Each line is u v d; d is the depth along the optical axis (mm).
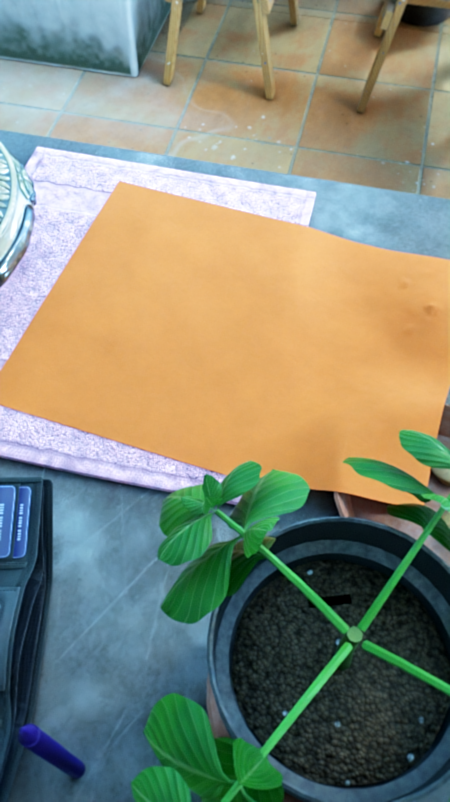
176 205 564
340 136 1941
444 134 1943
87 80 2080
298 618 318
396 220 561
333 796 280
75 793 354
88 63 2077
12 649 362
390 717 297
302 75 2087
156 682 381
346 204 571
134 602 404
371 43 2168
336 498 414
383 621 318
